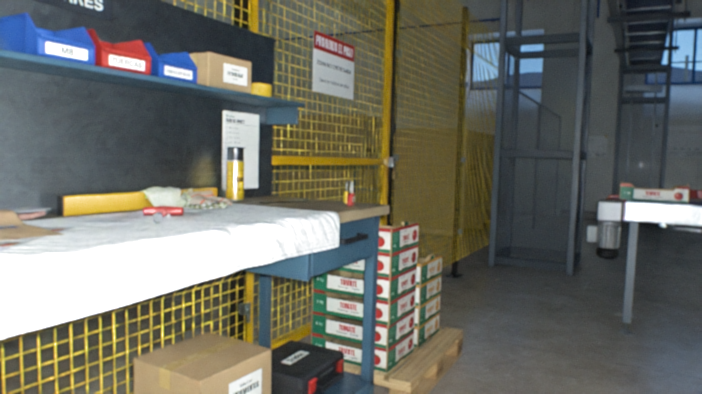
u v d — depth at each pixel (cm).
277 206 179.1
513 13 1087.3
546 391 246.3
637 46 787.9
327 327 242.5
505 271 515.9
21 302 79.8
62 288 85.5
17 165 131.4
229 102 198.5
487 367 273.9
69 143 143.5
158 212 126.7
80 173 146.9
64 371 250.9
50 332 303.6
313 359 194.2
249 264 127.7
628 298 332.1
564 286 459.2
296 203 192.3
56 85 139.1
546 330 336.9
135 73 140.5
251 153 211.5
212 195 178.7
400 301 236.4
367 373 200.1
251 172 212.2
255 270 167.2
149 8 163.7
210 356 167.8
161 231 114.4
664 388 251.5
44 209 129.2
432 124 1185.1
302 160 256.8
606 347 307.6
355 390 191.8
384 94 338.6
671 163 964.8
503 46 518.3
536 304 398.5
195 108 183.6
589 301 410.8
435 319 280.7
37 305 82.0
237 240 122.8
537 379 259.9
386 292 226.9
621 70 932.3
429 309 271.3
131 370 255.6
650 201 332.1
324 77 271.4
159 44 168.1
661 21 640.6
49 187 139.2
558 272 517.7
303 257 158.0
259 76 212.8
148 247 100.8
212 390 153.4
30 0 131.3
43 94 136.1
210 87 165.3
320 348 205.0
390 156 347.6
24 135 132.5
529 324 348.7
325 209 173.9
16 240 96.4
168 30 170.9
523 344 309.9
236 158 191.7
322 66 269.1
